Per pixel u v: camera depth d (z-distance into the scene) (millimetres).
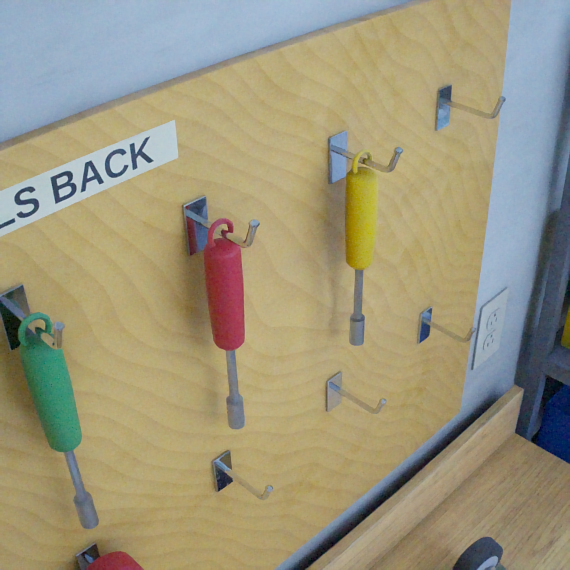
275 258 710
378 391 952
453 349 1059
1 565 612
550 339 1227
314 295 776
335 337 834
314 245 743
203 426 733
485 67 835
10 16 454
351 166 735
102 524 684
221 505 809
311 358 817
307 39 628
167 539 764
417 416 1063
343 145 709
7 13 452
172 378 675
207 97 577
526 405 1318
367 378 919
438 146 829
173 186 589
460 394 1141
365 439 980
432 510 1177
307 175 695
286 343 774
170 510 749
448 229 916
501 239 1065
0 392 546
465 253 972
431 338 997
